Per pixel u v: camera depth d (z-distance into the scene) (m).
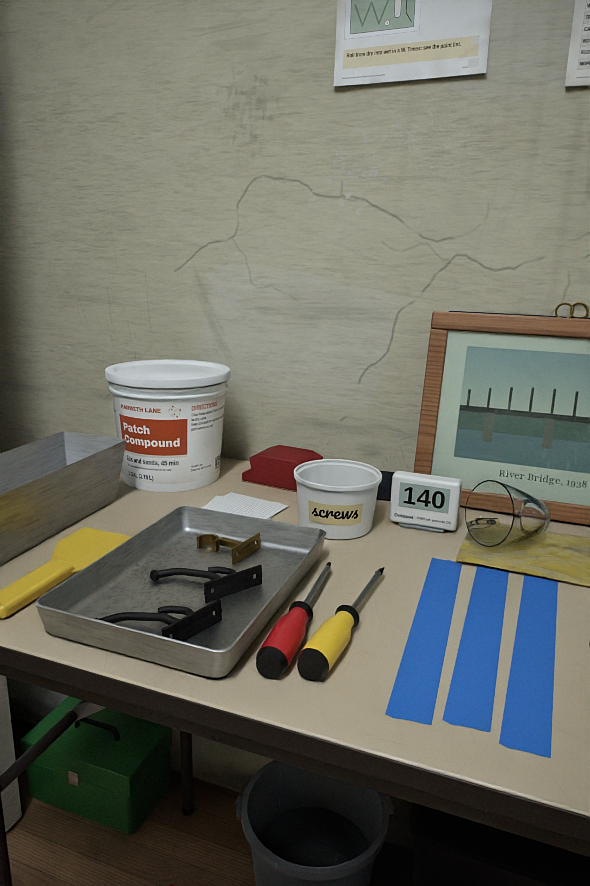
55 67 1.091
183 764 1.249
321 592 0.681
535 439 0.897
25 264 1.215
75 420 1.266
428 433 0.940
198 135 1.032
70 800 1.268
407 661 0.566
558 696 0.526
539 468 0.896
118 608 0.633
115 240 1.133
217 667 0.523
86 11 1.047
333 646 0.548
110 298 1.167
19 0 1.084
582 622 0.637
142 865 1.174
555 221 0.882
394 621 0.630
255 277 1.058
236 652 0.537
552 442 0.890
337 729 0.481
